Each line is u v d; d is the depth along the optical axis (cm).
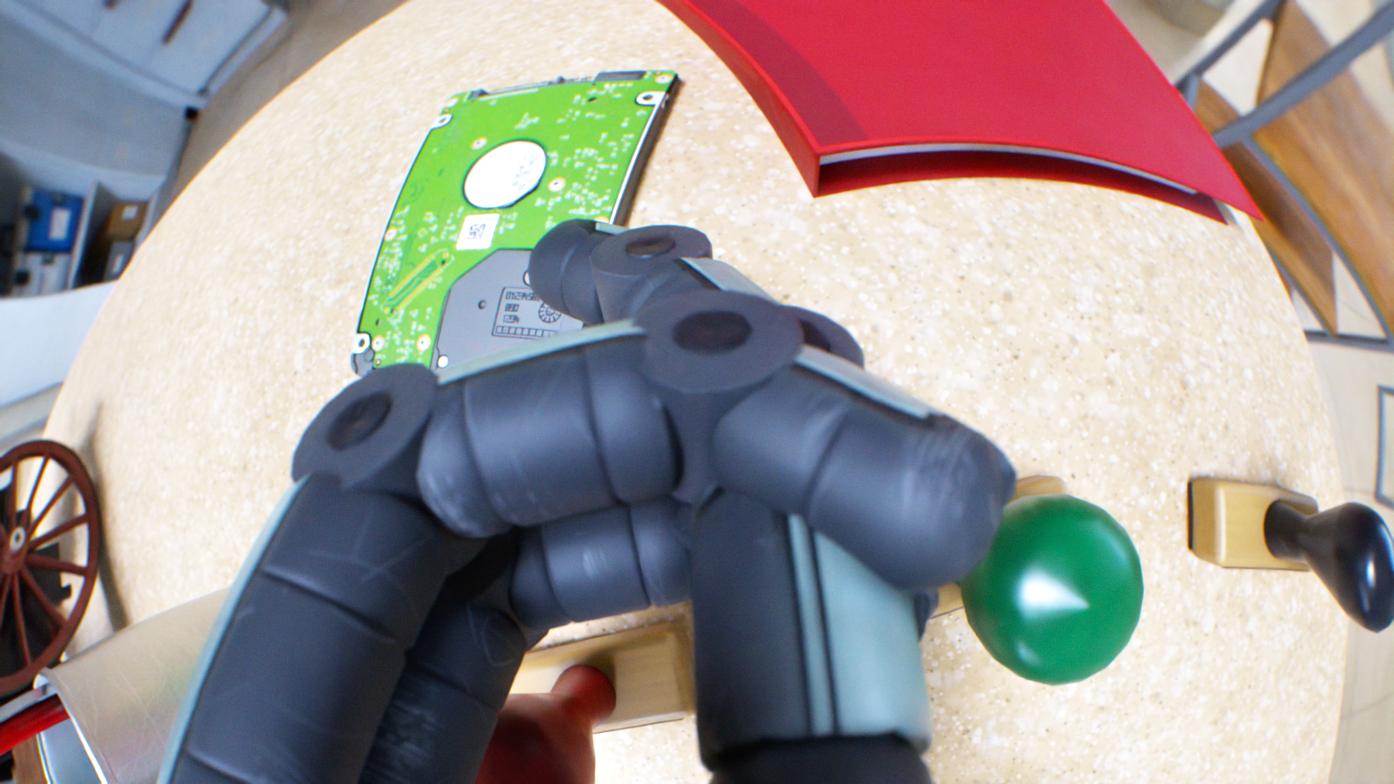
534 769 8.6
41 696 5.3
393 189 8.4
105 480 13.1
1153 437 9.5
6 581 7.4
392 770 5.6
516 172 8.0
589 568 6.3
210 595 10.5
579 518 6.2
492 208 8.6
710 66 6.3
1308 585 9.6
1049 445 10.3
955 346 9.7
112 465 12.8
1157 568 10.9
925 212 8.1
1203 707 12.2
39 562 10.0
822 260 9.2
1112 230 6.9
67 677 5.7
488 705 6.6
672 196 8.8
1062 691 12.9
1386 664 62.3
